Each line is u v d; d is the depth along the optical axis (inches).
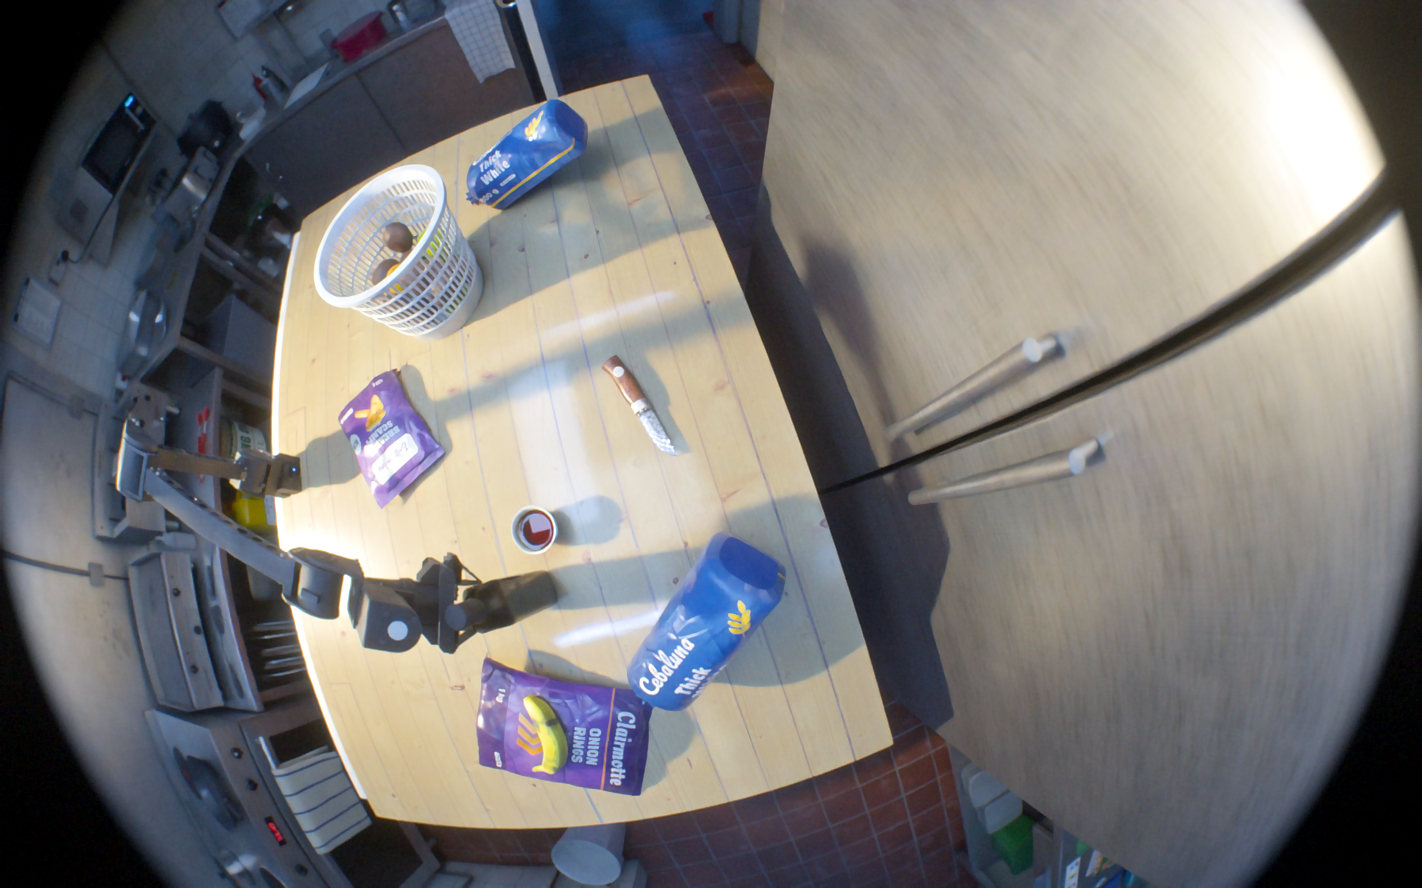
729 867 45.24
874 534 37.85
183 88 24.64
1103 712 11.68
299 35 38.54
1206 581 7.17
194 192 32.58
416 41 45.77
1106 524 12.04
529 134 28.51
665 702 22.30
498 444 30.63
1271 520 4.72
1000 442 17.96
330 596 14.21
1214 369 6.60
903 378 25.49
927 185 16.93
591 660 26.94
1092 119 7.73
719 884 44.11
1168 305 7.77
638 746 24.84
